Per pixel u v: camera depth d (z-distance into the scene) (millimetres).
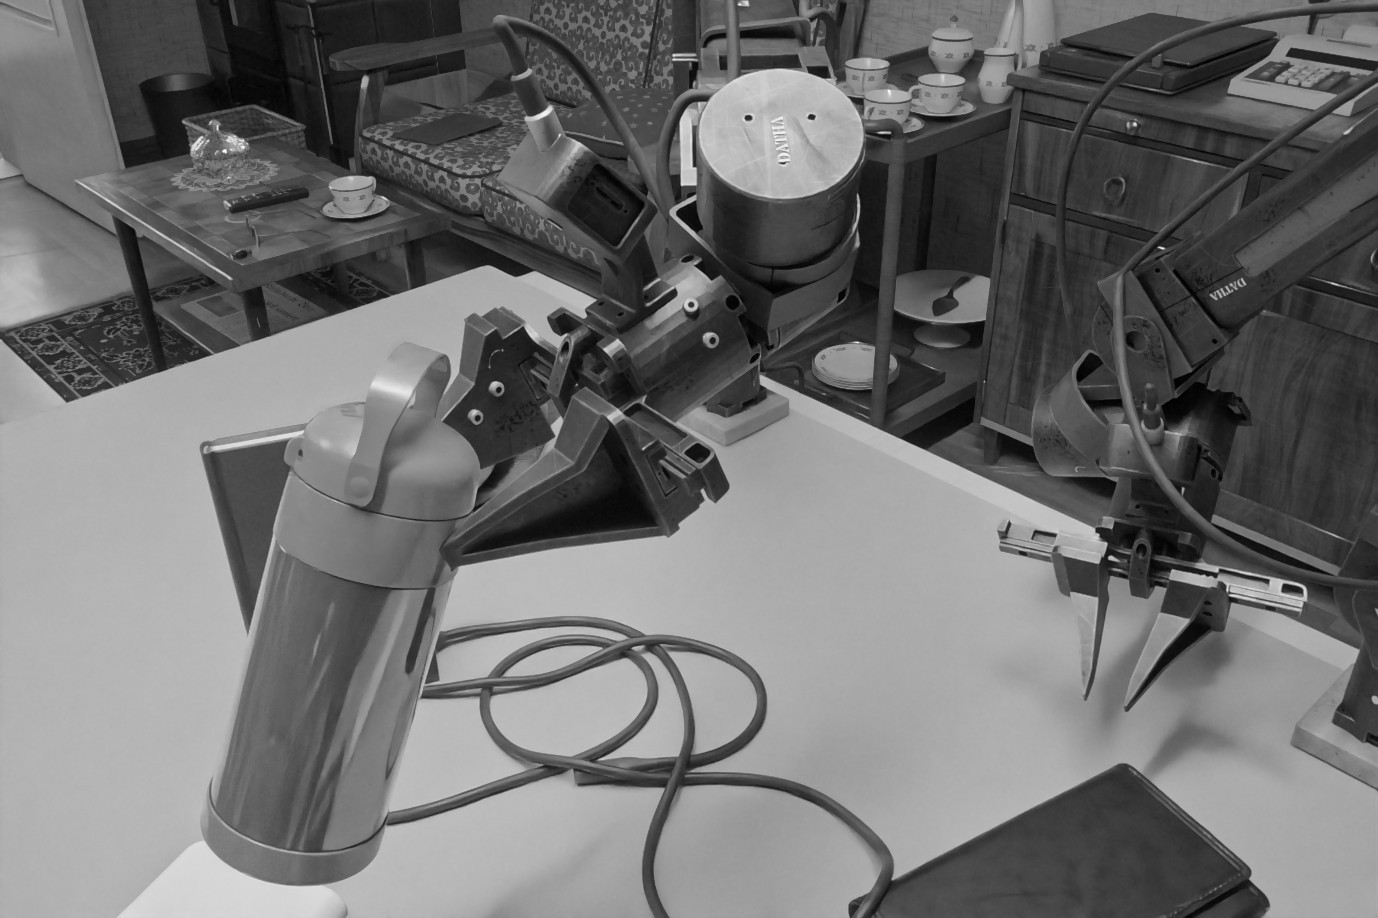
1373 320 1894
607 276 492
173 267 3633
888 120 2105
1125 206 2134
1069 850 648
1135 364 719
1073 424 772
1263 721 769
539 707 791
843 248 477
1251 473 2145
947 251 3067
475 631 846
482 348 509
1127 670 812
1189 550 693
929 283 2859
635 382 476
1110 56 2141
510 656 824
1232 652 826
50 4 3510
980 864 642
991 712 780
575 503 465
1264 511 2149
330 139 4119
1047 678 807
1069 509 2460
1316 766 736
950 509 979
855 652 832
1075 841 653
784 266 472
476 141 3282
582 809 717
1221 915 619
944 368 2722
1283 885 662
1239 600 690
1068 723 771
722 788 729
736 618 866
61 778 744
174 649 846
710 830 701
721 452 1060
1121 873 635
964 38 2591
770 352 513
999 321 2425
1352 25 2118
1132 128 2041
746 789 728
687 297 487
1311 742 740
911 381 2655
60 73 3664
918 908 620
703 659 829
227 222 2503
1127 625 852
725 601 882
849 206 459
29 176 4268
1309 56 2069
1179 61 2065
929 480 1017
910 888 631
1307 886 662
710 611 873
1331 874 668
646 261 487
